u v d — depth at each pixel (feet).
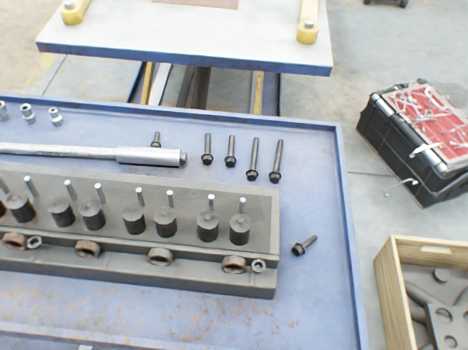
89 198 2.151
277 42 4.387
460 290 4.631
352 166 6.194
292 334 1.966
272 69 4.245
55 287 2.084
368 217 5.592
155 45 4.282
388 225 5.516
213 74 7.586
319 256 2.244
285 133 2.868
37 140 2.754
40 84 7.248
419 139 5.480
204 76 6.172
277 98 7.127
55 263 2.013
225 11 4.782
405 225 5.524
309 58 4.210
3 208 2.065
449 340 4.066
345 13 9.201
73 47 4.287
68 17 4.410
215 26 4.561
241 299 2.072
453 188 5.564
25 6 8.989
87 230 2.024
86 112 2.949
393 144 5.942
